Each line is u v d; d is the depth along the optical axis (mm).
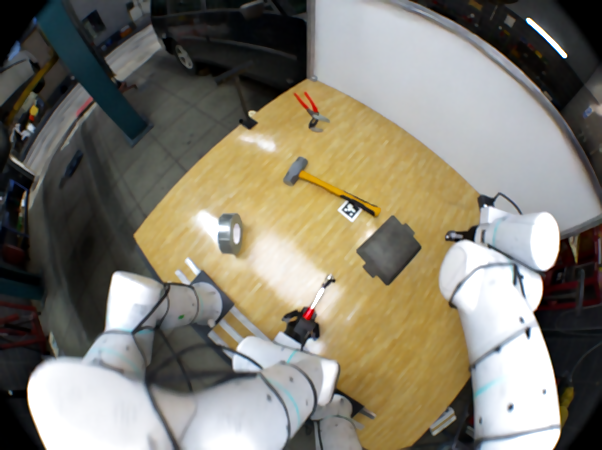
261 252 771
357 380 635
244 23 985
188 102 2062
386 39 572
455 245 282
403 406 588
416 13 388
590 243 721
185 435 76
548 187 449
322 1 544
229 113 1958
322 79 1007
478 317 183
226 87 2101
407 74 658
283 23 871
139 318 310
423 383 612
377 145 897
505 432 55
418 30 449
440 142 818
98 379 65
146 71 2493
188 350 175
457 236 452
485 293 192
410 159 878
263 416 138
